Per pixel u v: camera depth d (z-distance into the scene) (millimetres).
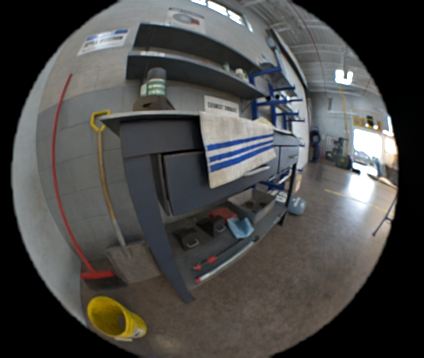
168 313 306
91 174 501
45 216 204
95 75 330
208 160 214
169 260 264
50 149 262
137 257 524
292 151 611
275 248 733
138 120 164
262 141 327
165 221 870
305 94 3331
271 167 439
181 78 629
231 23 681
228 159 241
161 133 192
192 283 403
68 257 283
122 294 344
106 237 595
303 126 2952
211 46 536
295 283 376
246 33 873
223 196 300
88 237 499
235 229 764
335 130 4339
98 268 457
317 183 1846
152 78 257
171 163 204
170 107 213
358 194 940
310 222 893
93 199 526
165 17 328
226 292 460
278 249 714
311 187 1710
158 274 572
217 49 573
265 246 780
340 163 2997
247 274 568
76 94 295
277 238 832
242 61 715
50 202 284
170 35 370
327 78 2486
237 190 329
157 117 176
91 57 227
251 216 797
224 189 296
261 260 657
